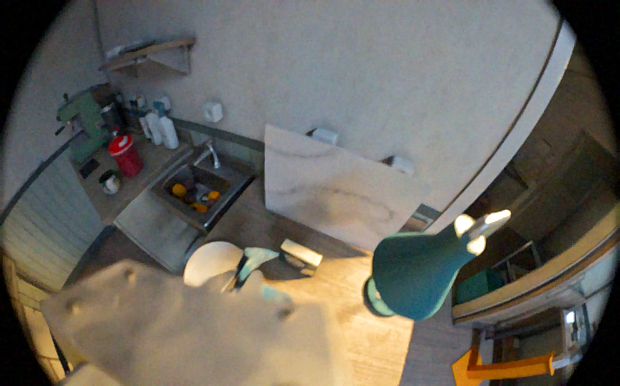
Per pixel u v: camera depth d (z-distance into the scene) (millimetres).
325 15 297
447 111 348
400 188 368
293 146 403
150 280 60
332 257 539
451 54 251
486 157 363
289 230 580
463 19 178
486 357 856
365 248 550
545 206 1249
